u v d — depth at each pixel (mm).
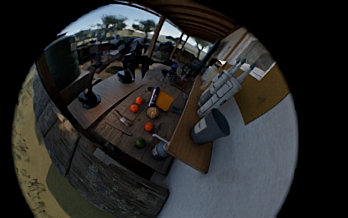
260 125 104
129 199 306
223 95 198
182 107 828
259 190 54
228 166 174
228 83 163
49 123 269
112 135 529
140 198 321
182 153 236
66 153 269
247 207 58
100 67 317
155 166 538
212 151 276
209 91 281
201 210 161
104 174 312
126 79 830
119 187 311
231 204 99
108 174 318
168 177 499
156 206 321
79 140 325
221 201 129
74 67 602
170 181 444
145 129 614
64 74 508
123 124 579
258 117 114
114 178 320
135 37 3196
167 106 656
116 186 310
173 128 689
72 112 545
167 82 951
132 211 287
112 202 277
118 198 293
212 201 153
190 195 244
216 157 240
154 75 2337
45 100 270
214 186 181
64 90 675
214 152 262
